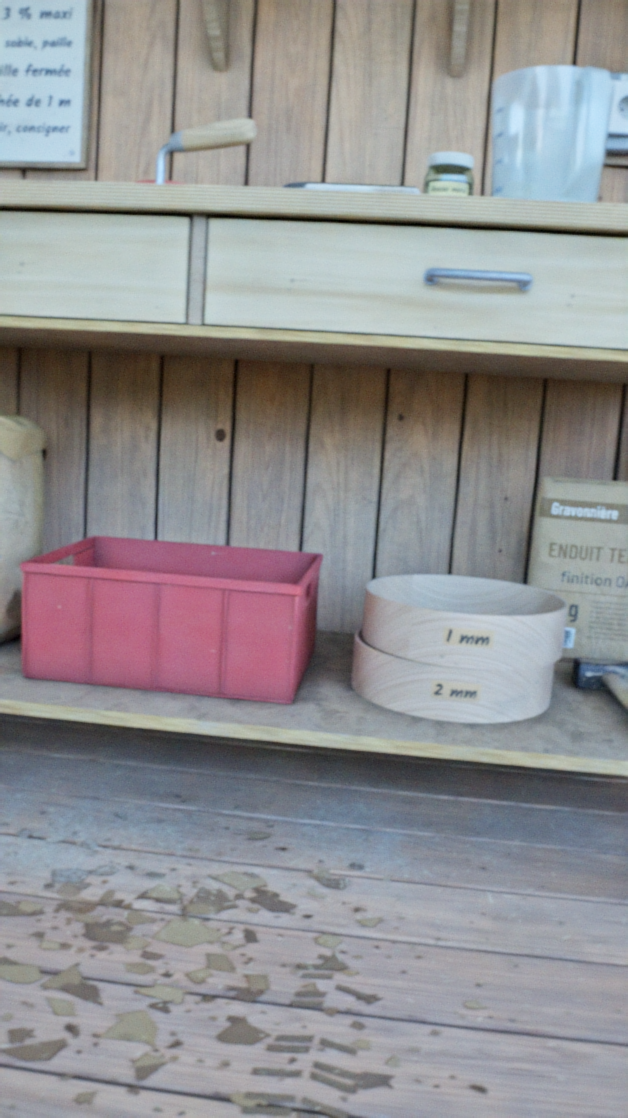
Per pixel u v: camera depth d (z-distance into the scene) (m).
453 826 1.393
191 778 1.509
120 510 1.783
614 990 1.001
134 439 1.758
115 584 1.289
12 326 1.149
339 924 1.105
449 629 1.248
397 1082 0.842
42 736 1.648
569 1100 0.829
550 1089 0.842
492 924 1.125
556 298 1.068
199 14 1.623
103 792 1.432
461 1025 0.933
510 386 1.665
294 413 1.716
